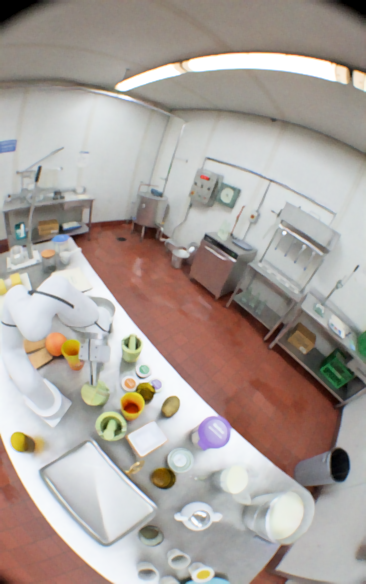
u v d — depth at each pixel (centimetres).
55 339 64.3
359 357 152.0
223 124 220.0
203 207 309.5
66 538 17.5
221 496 44.5
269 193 226.0
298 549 39.9
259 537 24.5
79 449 45.1
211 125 233.2
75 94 138.2
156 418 64.0
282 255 246.1
